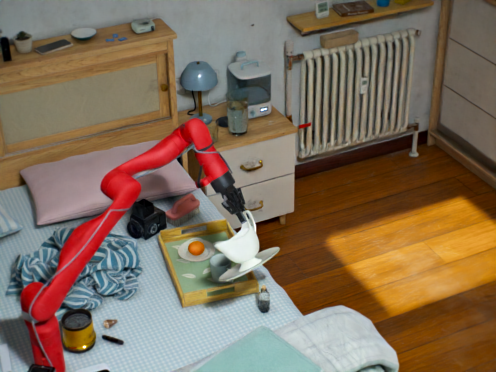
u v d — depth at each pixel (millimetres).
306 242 4343
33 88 3735
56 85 3774
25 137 3826
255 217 4309
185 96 4291
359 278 4102
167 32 3874
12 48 3754
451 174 4848
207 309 3121
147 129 4043
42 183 3634
